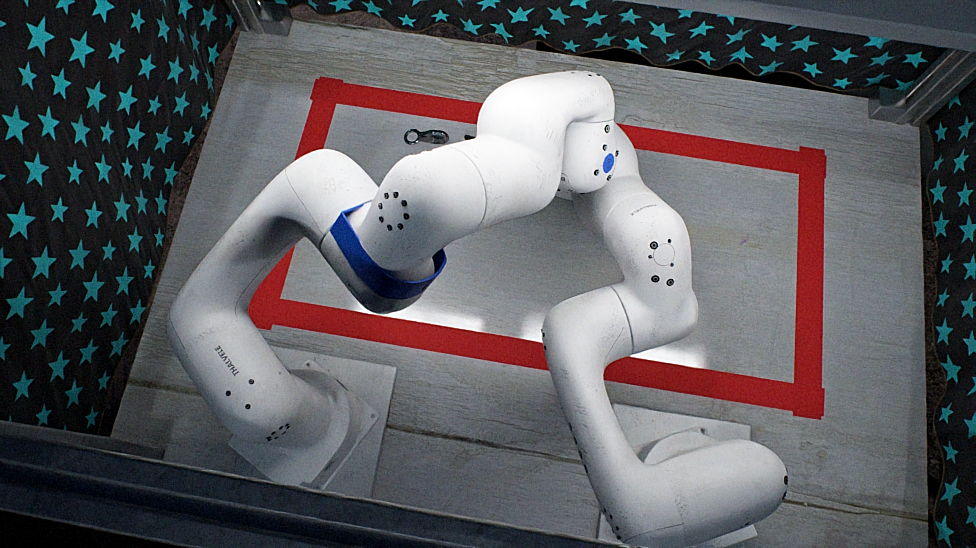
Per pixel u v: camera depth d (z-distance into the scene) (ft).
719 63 3.528
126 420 3.060
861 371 3.104
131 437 3.038
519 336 3.164
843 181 3.388
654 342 2.421
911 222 3.320
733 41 3.361
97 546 5.381
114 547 5.378
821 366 3.111
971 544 2.671
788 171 3.405
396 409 3.068
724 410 3.057
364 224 1.891
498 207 1.940
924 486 2.952
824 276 3.241
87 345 2.865
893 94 3.400
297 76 3.588
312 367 3.076
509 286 3.236
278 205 2.058
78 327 2.770
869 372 3.103
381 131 3.487
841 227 3.315
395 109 3.524
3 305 2.346
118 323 3.023
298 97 3.550
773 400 3.068
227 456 3.011
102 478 1.230
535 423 3.046
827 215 3.334
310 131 3.488
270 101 3.544
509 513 2.933
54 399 2.711
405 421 3.052
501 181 1.922
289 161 3.440
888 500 2.936
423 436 3.032
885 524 2.906
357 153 3.450
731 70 5.352
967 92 3.159
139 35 2.825
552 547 1.192
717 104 3.522
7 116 2.215
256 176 3.416
